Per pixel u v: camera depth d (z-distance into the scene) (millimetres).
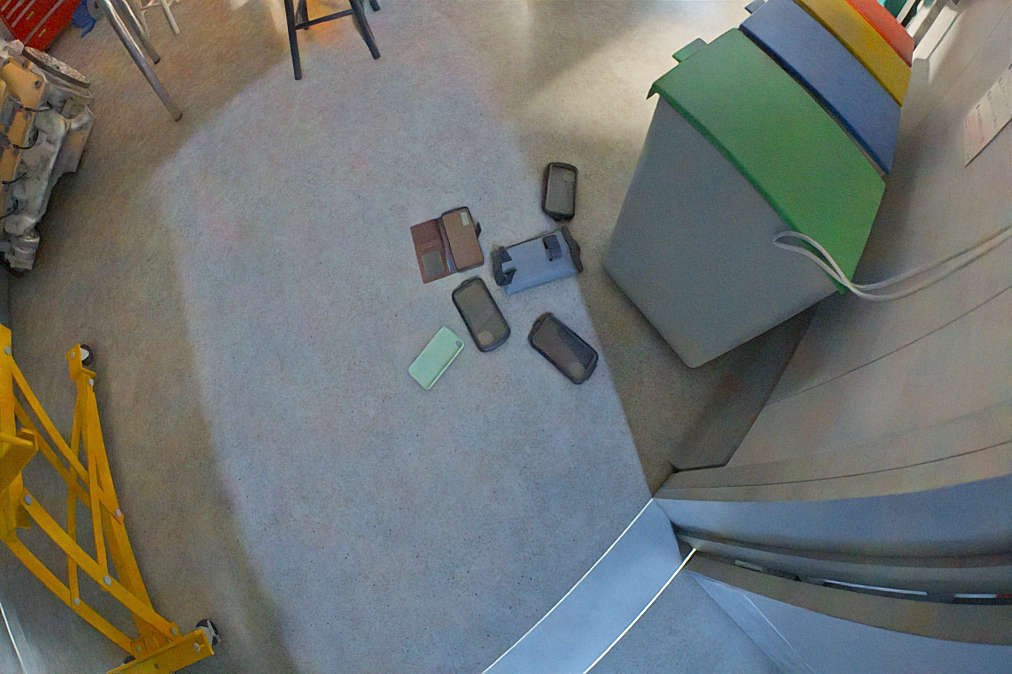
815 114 578
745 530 593
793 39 651
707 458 828
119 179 1270
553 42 1404
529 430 994
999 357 193
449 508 939
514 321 1076
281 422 995
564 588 879
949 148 476
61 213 1242
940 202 451
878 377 422
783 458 547
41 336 1061
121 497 906
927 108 688
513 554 905
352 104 1312
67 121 977
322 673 801
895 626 257
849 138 601
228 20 1551
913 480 241
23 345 1047
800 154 544
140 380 1020
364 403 1013
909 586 267
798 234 496
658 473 956
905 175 680
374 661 819
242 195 1209
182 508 913
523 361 1044
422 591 877
